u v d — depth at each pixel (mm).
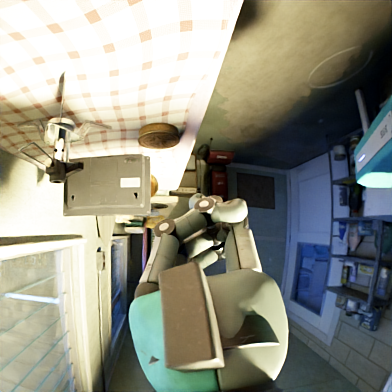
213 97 1059
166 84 164
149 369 81
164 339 50
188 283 56
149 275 100
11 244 436
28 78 140
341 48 385
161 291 60
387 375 682
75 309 916
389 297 776
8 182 401
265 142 1557
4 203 398
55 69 135
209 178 2245
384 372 711
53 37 96
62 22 83
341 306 1197
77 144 326
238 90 925
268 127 1278
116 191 395
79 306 910
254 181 2267
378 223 765
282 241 2316
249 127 1360
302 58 521
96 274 1166
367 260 846
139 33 98
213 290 72
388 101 106
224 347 59
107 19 84
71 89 170
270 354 60
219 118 1321
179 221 112
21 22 75
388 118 113
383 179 198
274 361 59
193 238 125
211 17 75
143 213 408
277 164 2032
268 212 2306
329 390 992
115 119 244
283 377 1309
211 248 136
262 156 1906
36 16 74
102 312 1318
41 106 195
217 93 1006
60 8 71
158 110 218
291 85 728
